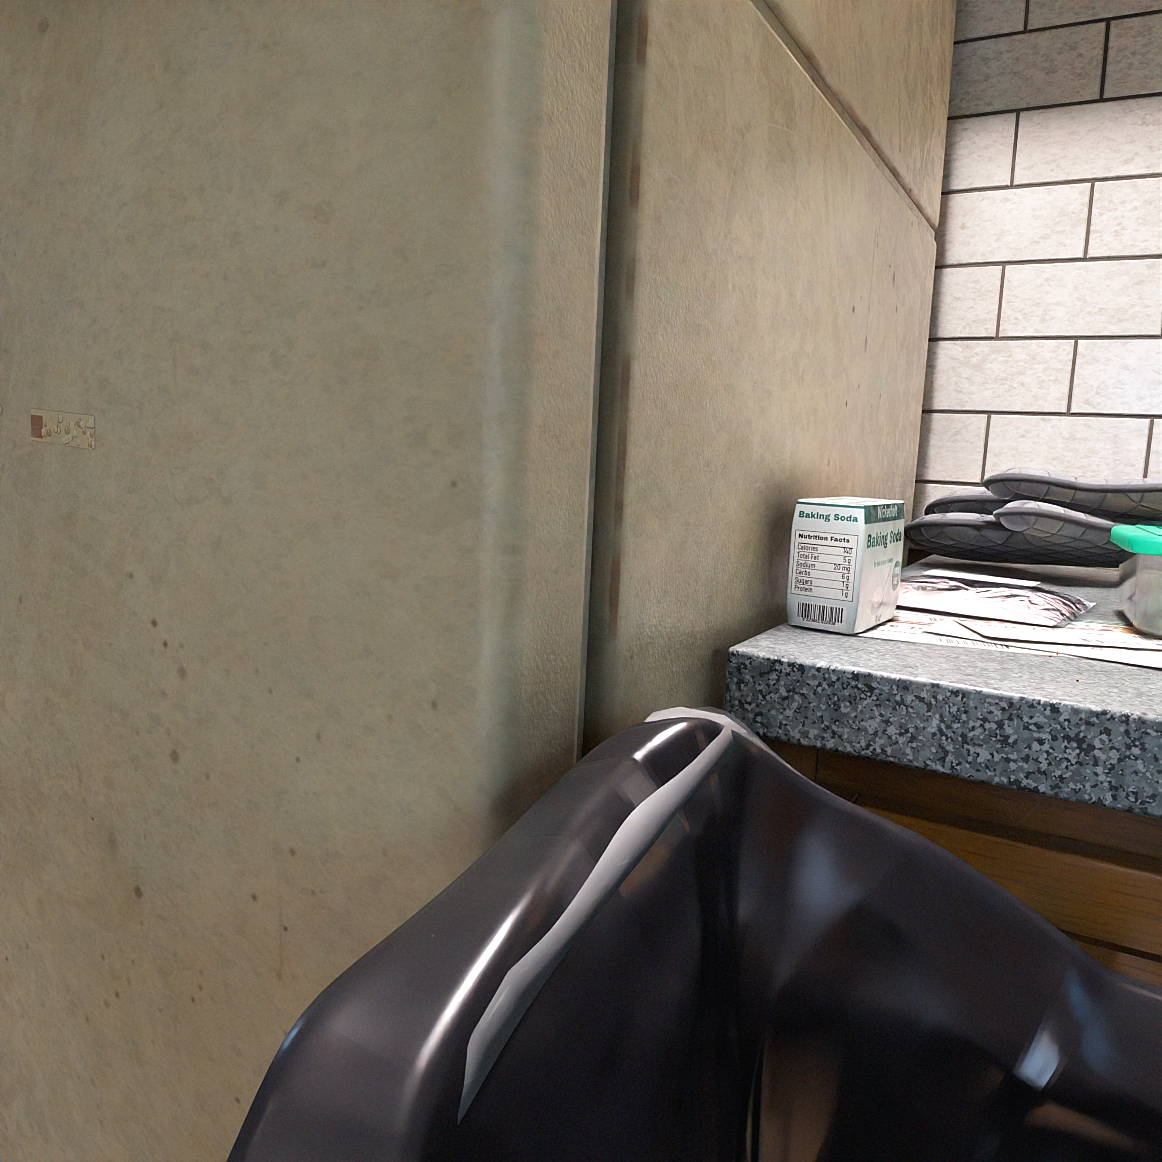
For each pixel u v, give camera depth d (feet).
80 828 1.530
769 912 1.080
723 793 1.016
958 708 1.331
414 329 1.032
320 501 1.140
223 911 1.340
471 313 0.988
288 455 1.162
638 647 1.313
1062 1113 0.999
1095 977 1.021
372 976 0.691
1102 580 2.692
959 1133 1.035
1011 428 3.119
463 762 1.061
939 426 3.241
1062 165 2.950
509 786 1.064
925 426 3.266
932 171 2.733
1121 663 1.521
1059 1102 0.996
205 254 1.207
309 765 1.203
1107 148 2.877
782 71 1.553
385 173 1.031
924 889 1.055
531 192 0.965
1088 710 1.241
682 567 1.417
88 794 1.504
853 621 1.643
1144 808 1.216
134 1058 1.523
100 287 1.340
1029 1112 1.015
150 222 1.262
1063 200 2.960
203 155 1.190
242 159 1.152
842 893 1.070
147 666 1.374
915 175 2.535
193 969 1.398
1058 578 2.690
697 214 1.320
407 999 0.666
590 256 1.076
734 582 1.627
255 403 1.185
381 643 1.110
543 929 0.728
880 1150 1.065
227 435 1.221
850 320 2.103
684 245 1.294
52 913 1.616
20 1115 1.785
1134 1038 0.988
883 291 2.351
